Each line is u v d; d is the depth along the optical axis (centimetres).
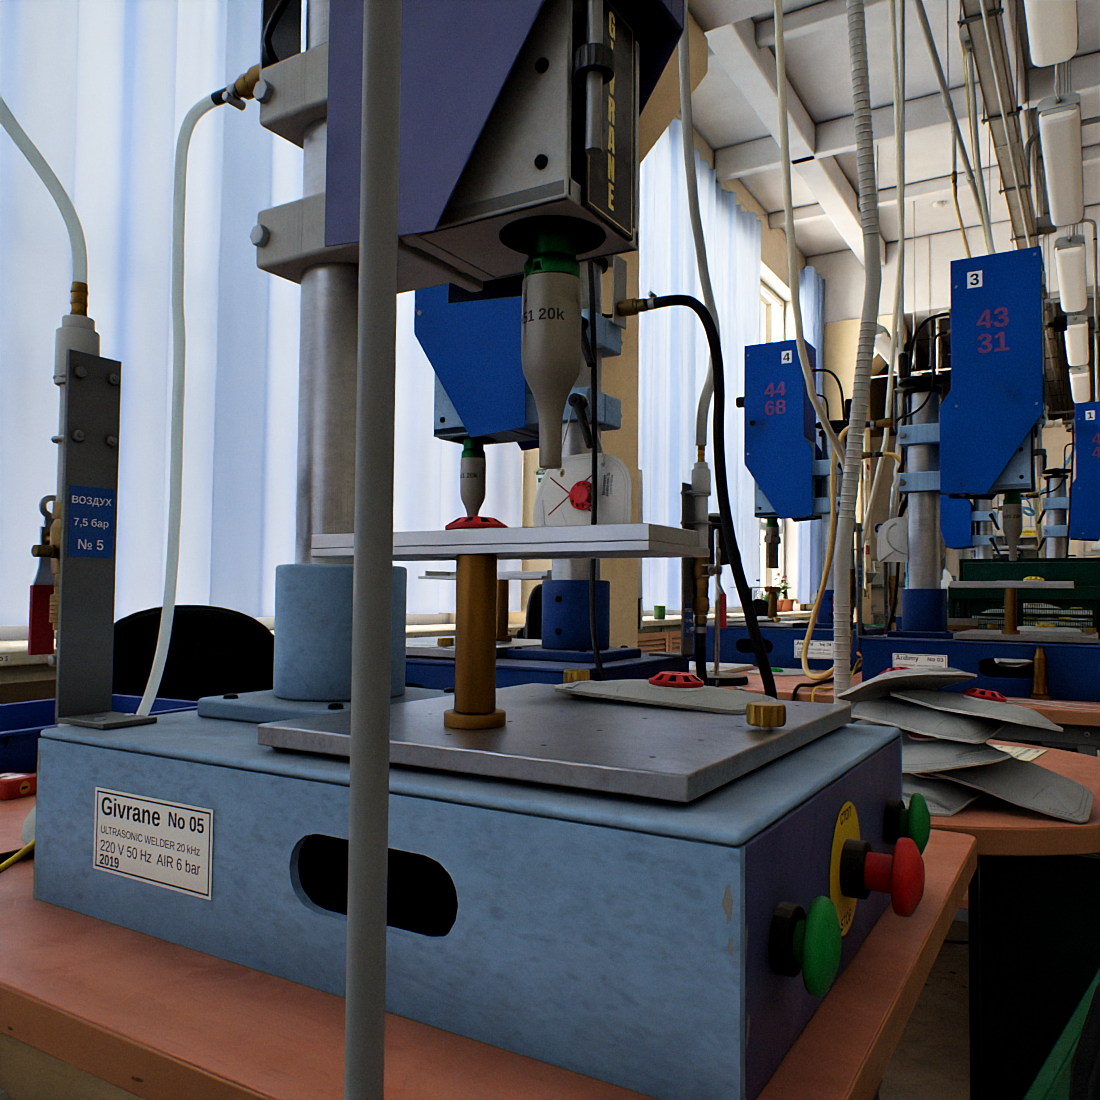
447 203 56.7
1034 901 129.4
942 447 204.2
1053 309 1119.0
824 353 1000.2
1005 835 80.2
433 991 42.4
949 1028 198.7
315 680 64.3
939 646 193.6
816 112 715.2
